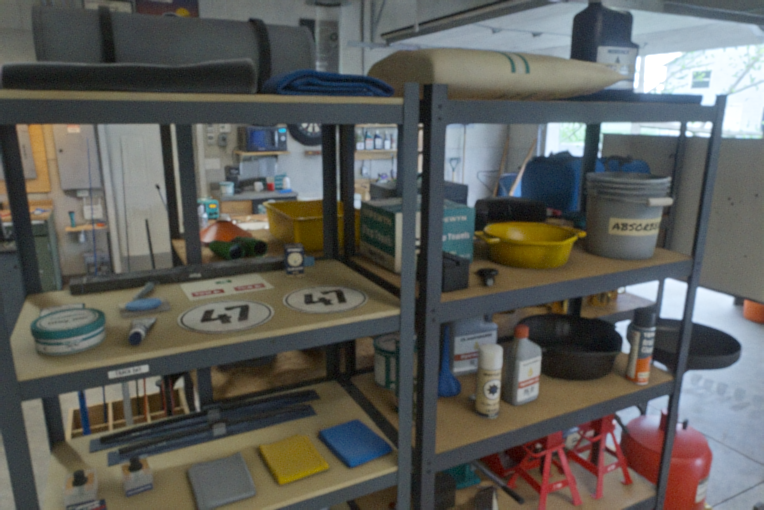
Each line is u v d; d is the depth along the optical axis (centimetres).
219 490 119.6
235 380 171.7
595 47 161.4
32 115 82.1
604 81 139.1
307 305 121.9
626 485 188.8
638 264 157.2
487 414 150.2
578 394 164.0
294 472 125.5
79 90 87.5
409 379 125.4
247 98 95.7
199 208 402.3
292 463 129.0
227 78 94.0
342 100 103.5
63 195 559.5
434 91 111.4
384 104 107.5
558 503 179.9
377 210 153.7
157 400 199.1
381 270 150.0
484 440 141.2
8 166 121.4
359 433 141.6
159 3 558.5
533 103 123.7
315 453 132.7
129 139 586.7
